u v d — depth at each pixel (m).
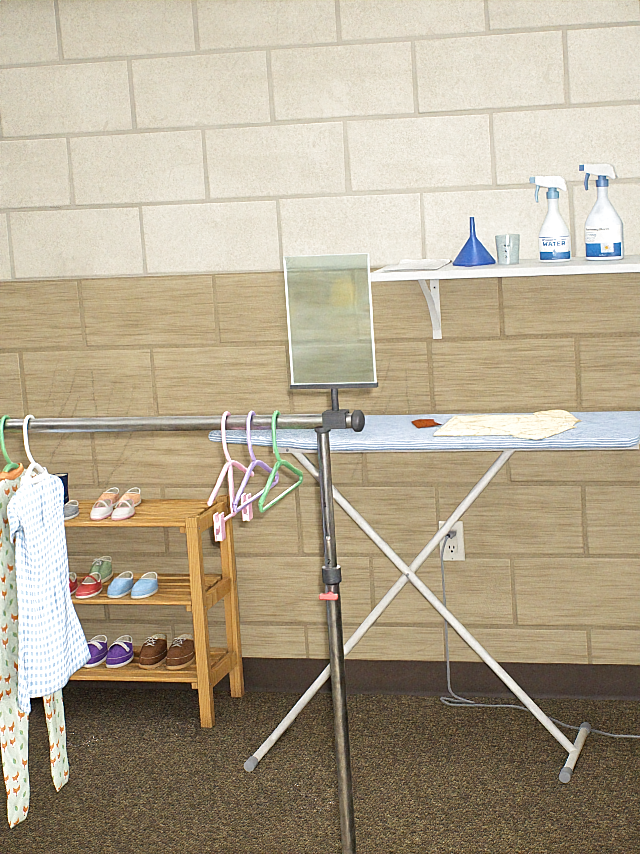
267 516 5.615
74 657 3.636
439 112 5.277
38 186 5.619
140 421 3.411
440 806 4.721
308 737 5.283
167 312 5.585
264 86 5.391
